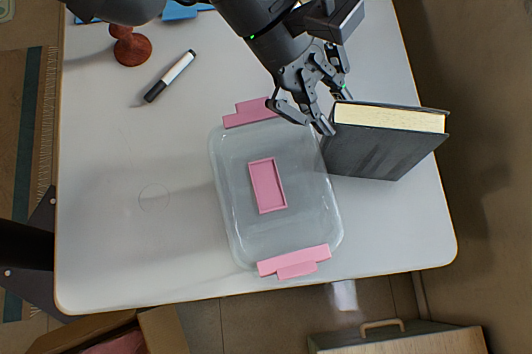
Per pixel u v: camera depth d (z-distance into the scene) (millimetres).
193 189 707
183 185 709
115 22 320
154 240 681
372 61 784
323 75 497
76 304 649
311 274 663
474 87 880
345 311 1352
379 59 786
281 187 581
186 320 1344
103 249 676
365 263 669
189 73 777
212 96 762
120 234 684
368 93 763
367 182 711
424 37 1089
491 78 813
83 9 297
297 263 547
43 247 1154
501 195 829
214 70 779
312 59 474
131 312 1124
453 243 678
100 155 727
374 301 1361
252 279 661
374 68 780
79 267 667
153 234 684
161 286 658
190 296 653
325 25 360
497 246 864
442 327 1013
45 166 1507
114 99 761
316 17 366
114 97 762
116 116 750
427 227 686
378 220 690
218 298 1365
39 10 1724
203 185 709
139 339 1251
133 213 695
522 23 702
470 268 992
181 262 670
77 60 787
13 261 1049
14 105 1580
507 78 762
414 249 675
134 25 324
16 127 1551
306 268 540
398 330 1082
